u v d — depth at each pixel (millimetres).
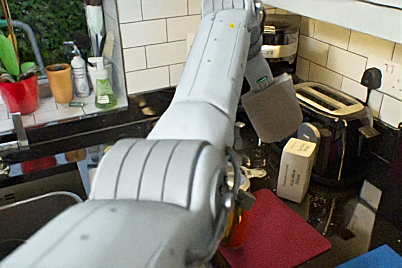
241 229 757
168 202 269
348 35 1106
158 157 289
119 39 1173
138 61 1226
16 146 1040
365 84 1041
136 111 1289
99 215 214
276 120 729
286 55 1107
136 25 1173
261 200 923
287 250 782
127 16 1149
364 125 909
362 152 937
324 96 995
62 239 192
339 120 891
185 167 277
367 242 803
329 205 908
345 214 880
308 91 1028
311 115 939
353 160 933
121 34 1165
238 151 1128
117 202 238
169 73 1293
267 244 797
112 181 286
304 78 1330
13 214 1032
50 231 201
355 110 919
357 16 650
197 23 1256
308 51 1280
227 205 300
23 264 174
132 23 1165
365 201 918
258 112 691
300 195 904
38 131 1175
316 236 815
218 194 295
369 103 1090
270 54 1096
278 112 711
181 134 356
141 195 276
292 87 667
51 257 177
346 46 1122
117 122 1277
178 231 234
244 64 492
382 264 747
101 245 189
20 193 1075
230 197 302
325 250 783
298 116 741
